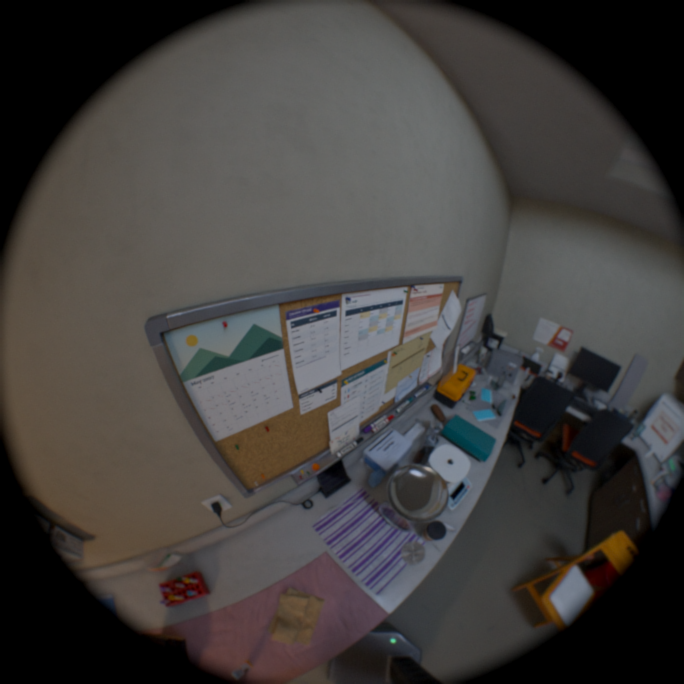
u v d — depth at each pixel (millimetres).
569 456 1042
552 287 1450
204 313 270
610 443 728
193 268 252
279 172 268
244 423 412
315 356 485
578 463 1042
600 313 1070
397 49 193
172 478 324
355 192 383
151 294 218
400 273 602
